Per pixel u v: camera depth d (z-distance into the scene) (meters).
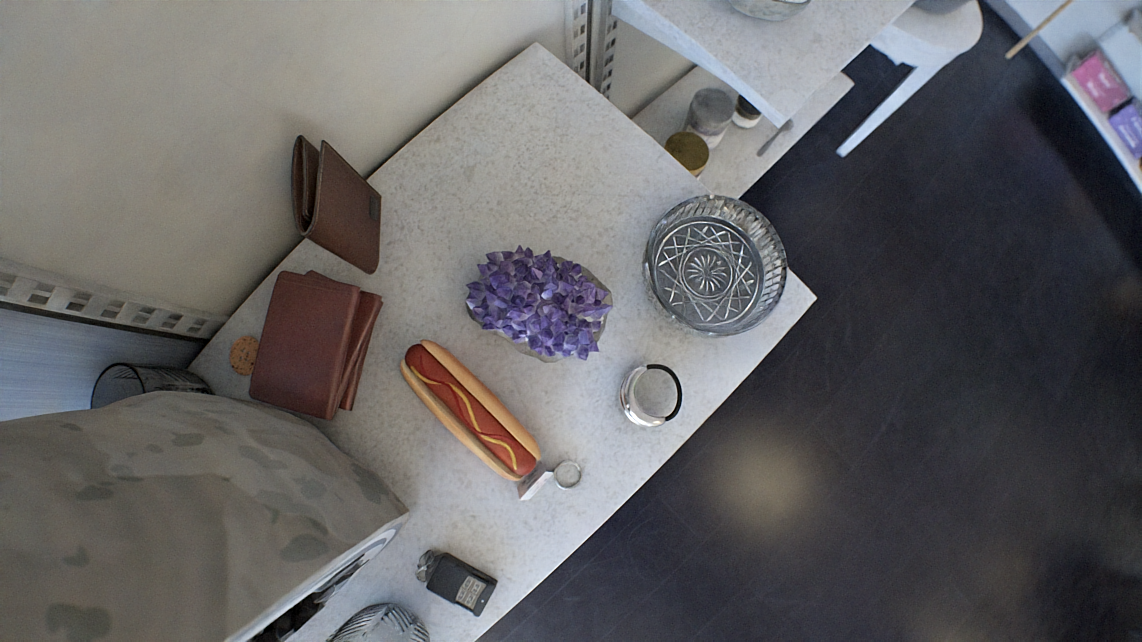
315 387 0.333
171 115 0.219
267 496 0.163
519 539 0.365
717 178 0.790
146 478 0.131
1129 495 1.124
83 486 0.108
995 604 1.082
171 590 0.100
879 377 1.171
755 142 0.802
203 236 0.311
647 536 1.112
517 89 0.418
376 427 0.375
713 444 1.143
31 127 0.144
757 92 0.400
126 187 0.224
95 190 0.205
